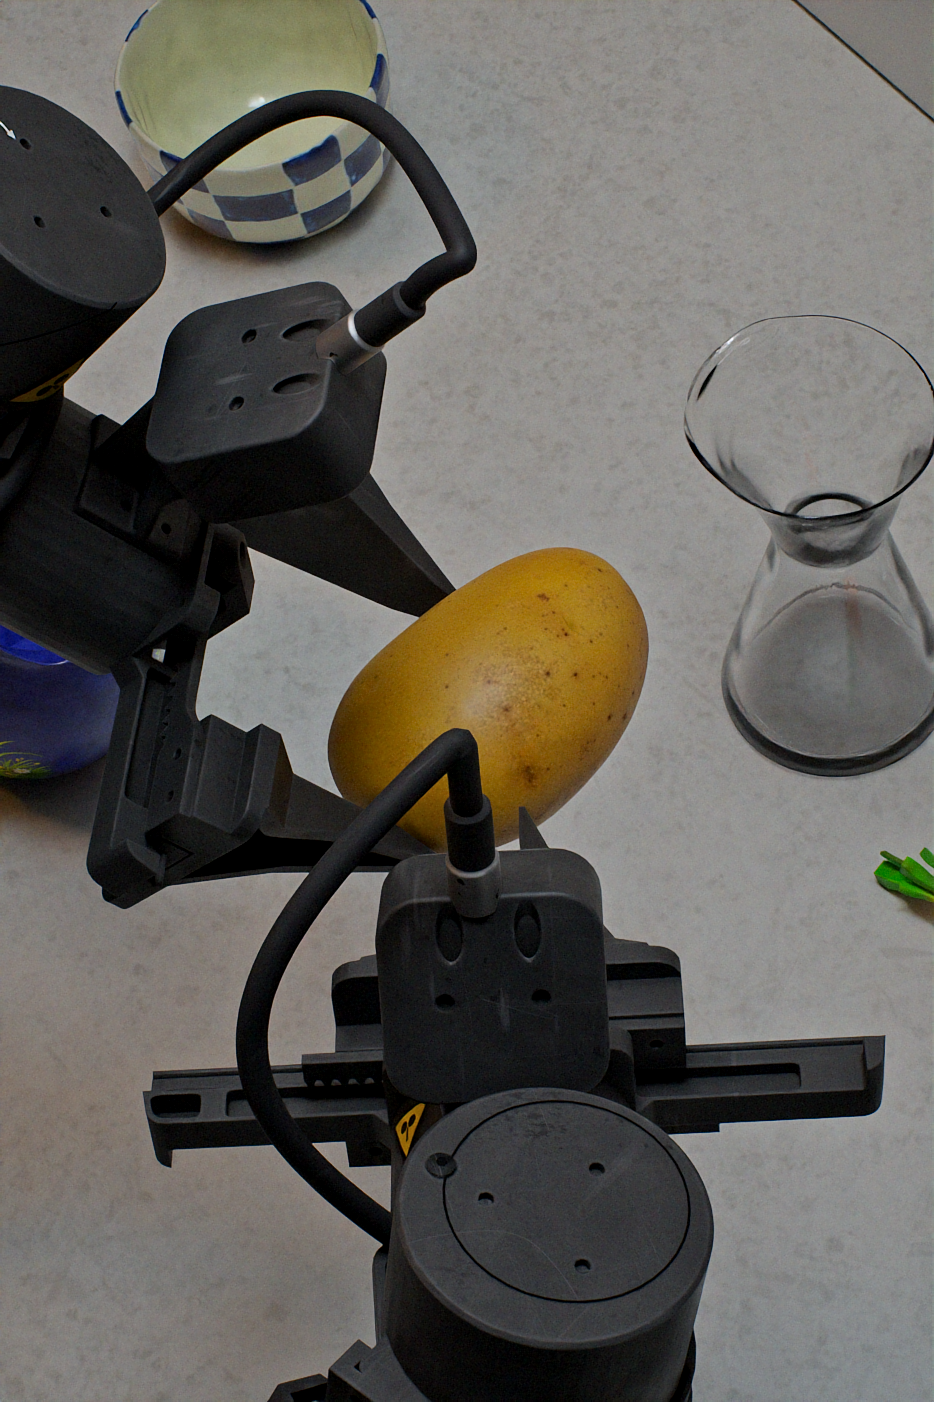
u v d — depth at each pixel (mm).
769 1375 965
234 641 1128
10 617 758
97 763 1108
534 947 642
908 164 1204
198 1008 1054
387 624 1124
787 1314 975
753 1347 971
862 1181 994
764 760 1077
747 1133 1007
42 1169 1030
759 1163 1002
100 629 759
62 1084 1045
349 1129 728
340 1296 995
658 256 1195
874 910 1043
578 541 1132
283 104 740
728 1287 982
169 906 1075
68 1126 1037
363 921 1063
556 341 1180
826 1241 985
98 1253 1013
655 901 1054
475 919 638
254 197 1167
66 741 1056
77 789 1104
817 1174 997
